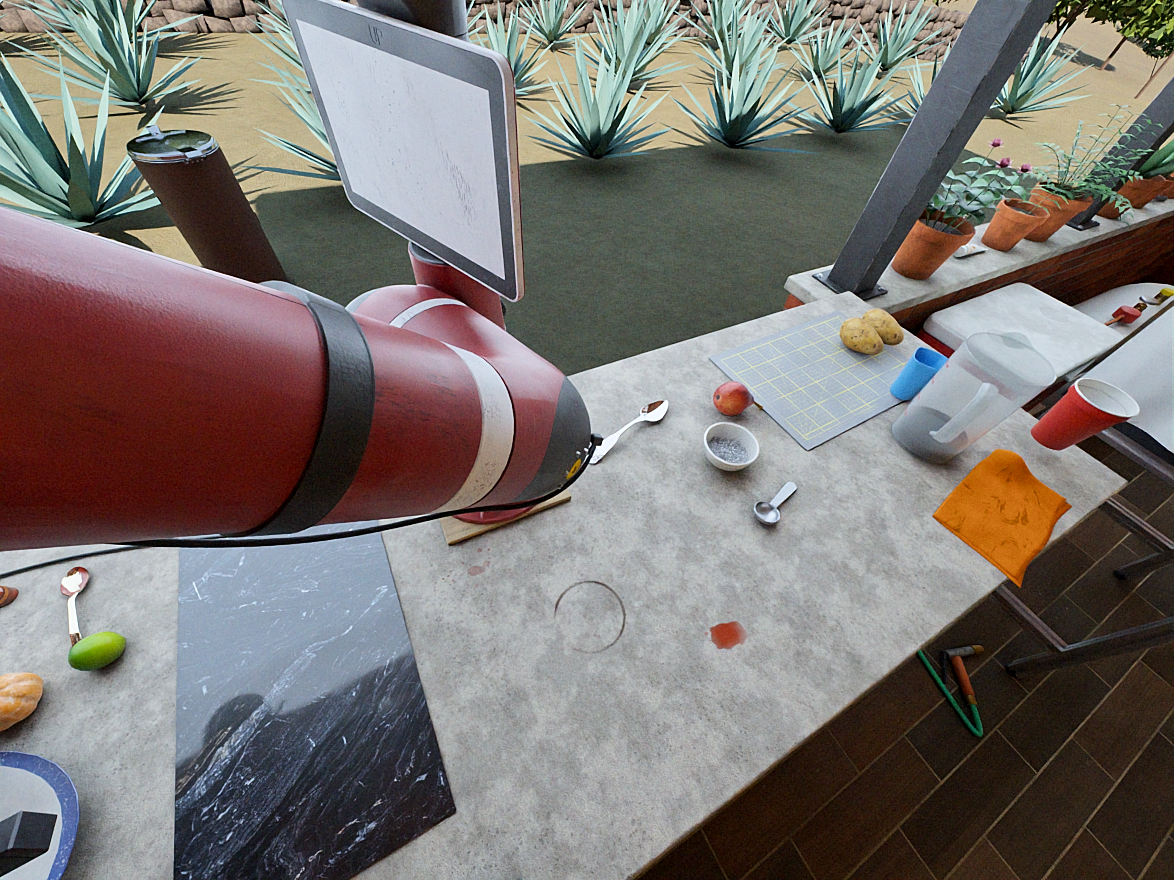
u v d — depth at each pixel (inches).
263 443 5.60
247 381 5.29
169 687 20.66
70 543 5.11
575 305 103.34
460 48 10.30
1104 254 84.05
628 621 24.24
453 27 11.73
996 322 55.15
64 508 4.52
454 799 18.97
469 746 20.17
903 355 41.63
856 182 168.30
